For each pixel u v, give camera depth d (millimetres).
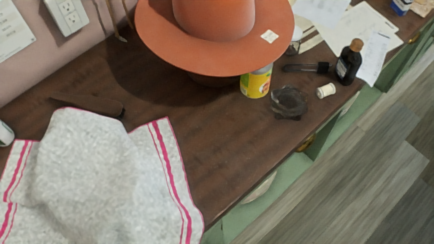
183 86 906
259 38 744
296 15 1032
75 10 810
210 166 794
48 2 744
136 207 629
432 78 2042
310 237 1589
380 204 1659
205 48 731
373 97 1847
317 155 1599
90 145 713
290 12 783
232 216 1540
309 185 1718
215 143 823
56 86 914
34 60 872
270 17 776
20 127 851
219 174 785
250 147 817
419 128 1868
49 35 856
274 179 1625
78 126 712
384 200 1668
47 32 845
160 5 801
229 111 867
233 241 1587
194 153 811
